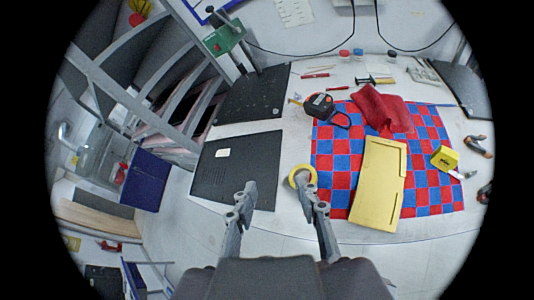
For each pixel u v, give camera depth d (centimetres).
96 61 11.9
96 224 89.9
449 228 7.5
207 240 113.4
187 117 52.9
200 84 69.6
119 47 17.1
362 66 33.9
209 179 38.0
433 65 19.0
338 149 26.5
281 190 28.0
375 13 21.1
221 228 114.5
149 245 147.0
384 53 32.2
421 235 10.9
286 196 26.9
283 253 84.1
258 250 91.9
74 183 118.1
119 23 23.3
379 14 20.7
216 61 56.3
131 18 20.4
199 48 46.0
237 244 9.2
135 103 27.0
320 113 28.8
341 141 27.0
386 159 20.3
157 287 80.4
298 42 42.3
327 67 40.0
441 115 15.8
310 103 30.4
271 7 30.6
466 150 9.3
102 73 14.8
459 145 11.0
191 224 130.9
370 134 24.5
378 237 15.5
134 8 20.2
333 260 6.0
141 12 23.8
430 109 18.0
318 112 29.2
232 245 8.2
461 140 10.8
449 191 10.2
